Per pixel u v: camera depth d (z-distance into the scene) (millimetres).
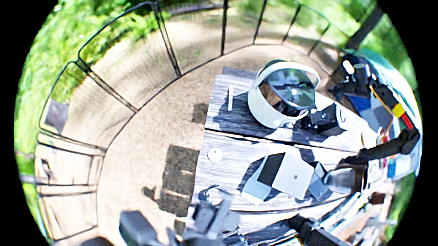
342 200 280
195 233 91
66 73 946
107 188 897
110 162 996
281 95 213
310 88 226
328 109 317
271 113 261
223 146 351
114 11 1044
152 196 938
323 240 98
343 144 361
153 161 1041
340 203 276
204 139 355
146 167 1019
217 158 331
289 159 241
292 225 251
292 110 220
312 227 160
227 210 103
